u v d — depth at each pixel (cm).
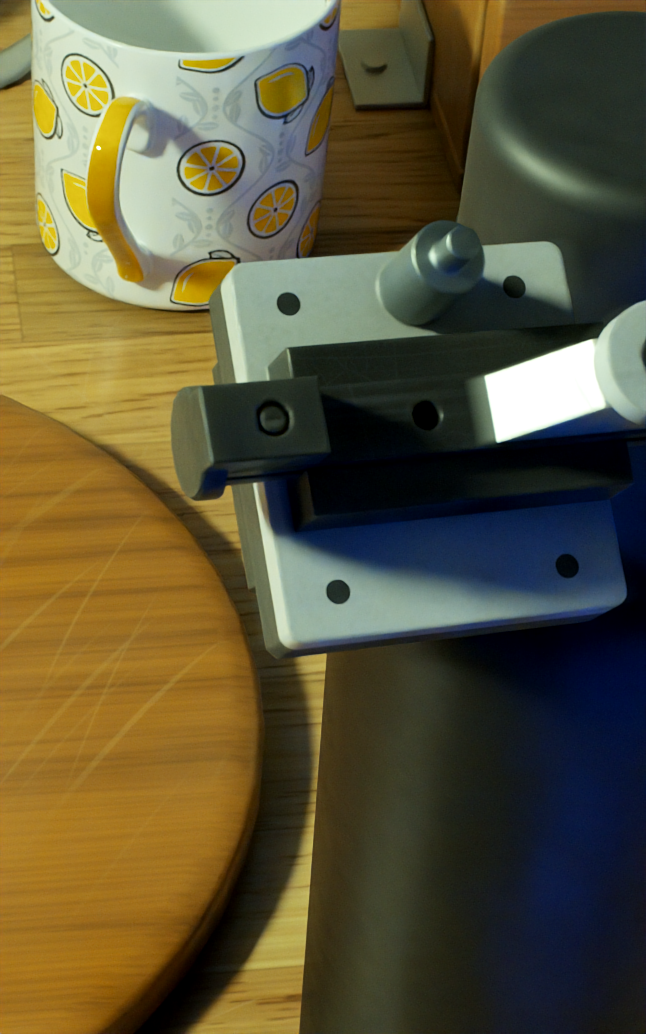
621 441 32.9
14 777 60.3
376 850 44.5
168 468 70.1
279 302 32.9
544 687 40.0
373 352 32.2
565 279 34.1
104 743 61.2
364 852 44.9
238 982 58.7
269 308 32.8
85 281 74.6
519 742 40.9
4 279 75.2
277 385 31.0
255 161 71.4
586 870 42.9
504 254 33.9
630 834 42.4
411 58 83.3
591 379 31.4
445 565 32.7
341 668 43.4
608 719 40.4
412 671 41.2
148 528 66.2
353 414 31.7
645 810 42.1
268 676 65.2
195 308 74.4
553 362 31.8
